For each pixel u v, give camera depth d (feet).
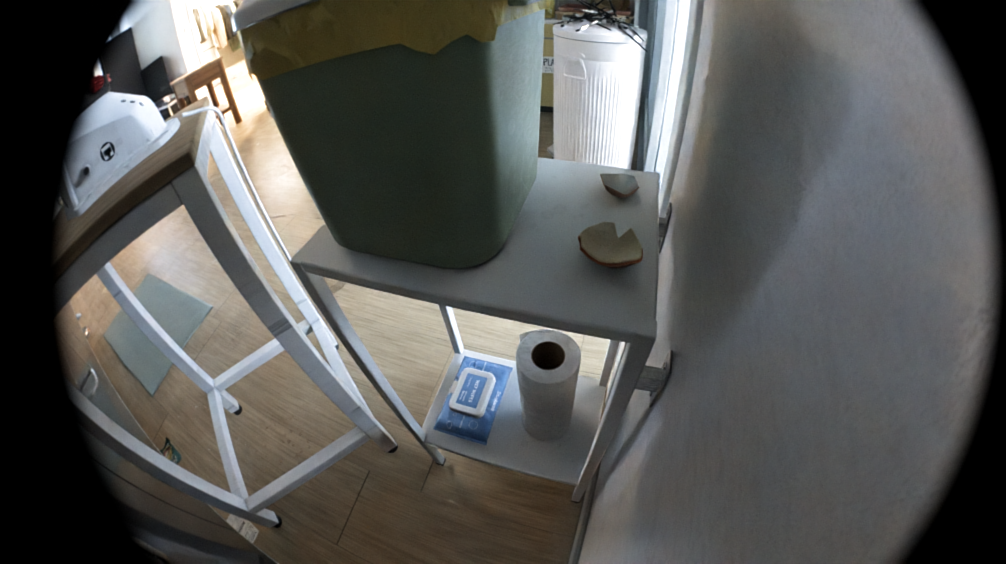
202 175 0.846
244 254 1.062
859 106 0.199
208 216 0.900
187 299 3.471
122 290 1.389
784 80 0.349
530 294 0.838
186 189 0.804
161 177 0.720
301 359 1.457
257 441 2.361
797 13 0.287
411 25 0.457
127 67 7.984
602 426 1.124
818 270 0.266
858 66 0.190
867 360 0.175
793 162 0.333
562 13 5.043
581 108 3.896
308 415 2.574
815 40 0.258
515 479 2.274
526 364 1.523
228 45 15.083
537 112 0.973
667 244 1.238
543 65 5.750
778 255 0.358
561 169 1.220
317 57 0.521
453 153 0.650
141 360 2.778
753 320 0.403
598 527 1.328
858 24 0.175
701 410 0.527
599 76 3.570
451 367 2.328
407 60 0.510
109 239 0.639
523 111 0.836
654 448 0.785
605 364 2.016
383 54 0.508
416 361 2.959
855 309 0.201
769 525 0.230
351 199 0.793
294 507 2.024
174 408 2.448
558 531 2.009
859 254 0.204
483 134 0.658
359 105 0.594
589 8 3.280
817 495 0.183
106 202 0.645
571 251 0.933
